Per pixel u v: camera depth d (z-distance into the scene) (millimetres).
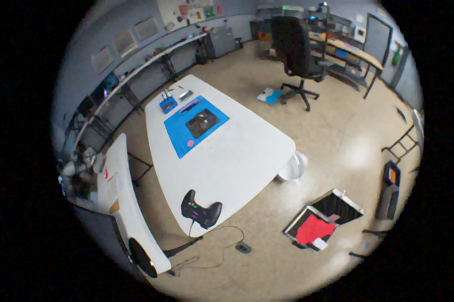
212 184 389
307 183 788
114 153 579
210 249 532
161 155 506
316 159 900
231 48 3065
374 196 383
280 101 1463
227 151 470
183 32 2200
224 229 664
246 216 722
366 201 415
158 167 462
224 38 2691
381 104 999
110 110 1632
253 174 391
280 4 2456
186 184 398
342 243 266
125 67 1569
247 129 523
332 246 301
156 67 2226
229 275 322
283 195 780
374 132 804
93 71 873
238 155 451
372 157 651
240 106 627
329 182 724
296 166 831
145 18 1250
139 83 2059
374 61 698
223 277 302
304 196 725
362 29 970
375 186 442
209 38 2462
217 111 630
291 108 1354
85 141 1052
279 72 1959
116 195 340
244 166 417
